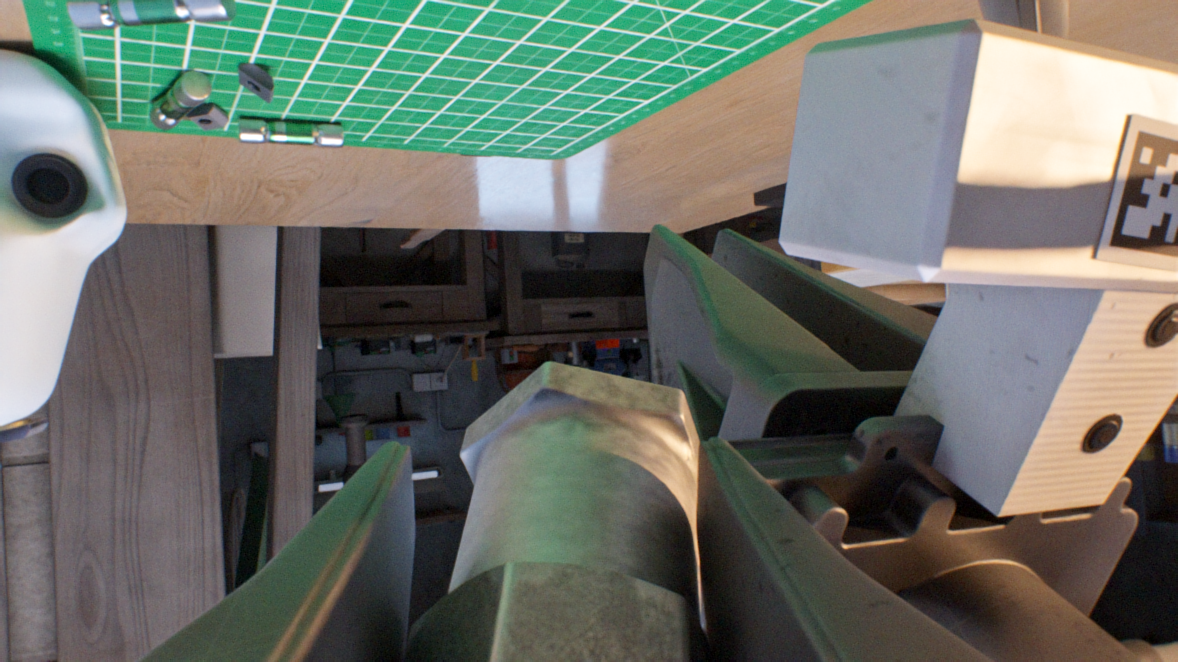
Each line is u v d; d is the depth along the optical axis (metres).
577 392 0.098
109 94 0.381
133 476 0.809
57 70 0.348
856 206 0.088
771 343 0.135
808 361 0.130
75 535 0.783
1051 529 0.129
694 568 0.090
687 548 0.090
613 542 0.083
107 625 0.791
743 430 0.125
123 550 0.801
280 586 0.061
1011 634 0.112
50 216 0.339
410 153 0.530
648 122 0.494
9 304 0.318
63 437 0.784
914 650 0.053
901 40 0.082
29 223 0.330
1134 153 0.086
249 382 3.663
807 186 0.095
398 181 0.606
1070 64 0.080
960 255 0.080
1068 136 0.082
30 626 0.808
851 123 0.088
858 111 0.087
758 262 0.190
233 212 0.679
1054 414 0.103
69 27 0.308
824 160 0.092
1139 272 0.091
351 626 0.066
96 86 0.370
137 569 0.805
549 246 4.393
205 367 0.844
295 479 0.968
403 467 0.086
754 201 0.739
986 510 0.127
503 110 0.443
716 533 0.081
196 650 0.054
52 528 0.777
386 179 0.597
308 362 0.983
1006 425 0.107
